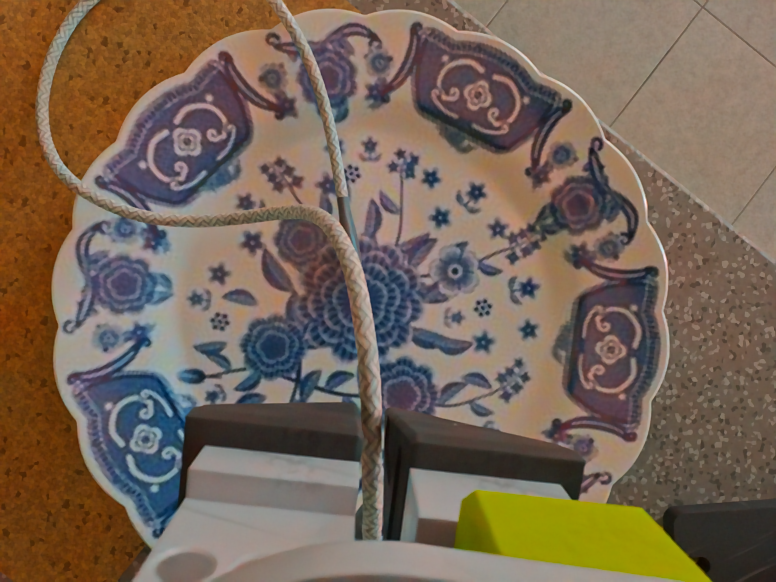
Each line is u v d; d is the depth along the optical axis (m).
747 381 0.270
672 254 0.269
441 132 0.253
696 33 1.212
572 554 0.056
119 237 0.237
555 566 0.053
